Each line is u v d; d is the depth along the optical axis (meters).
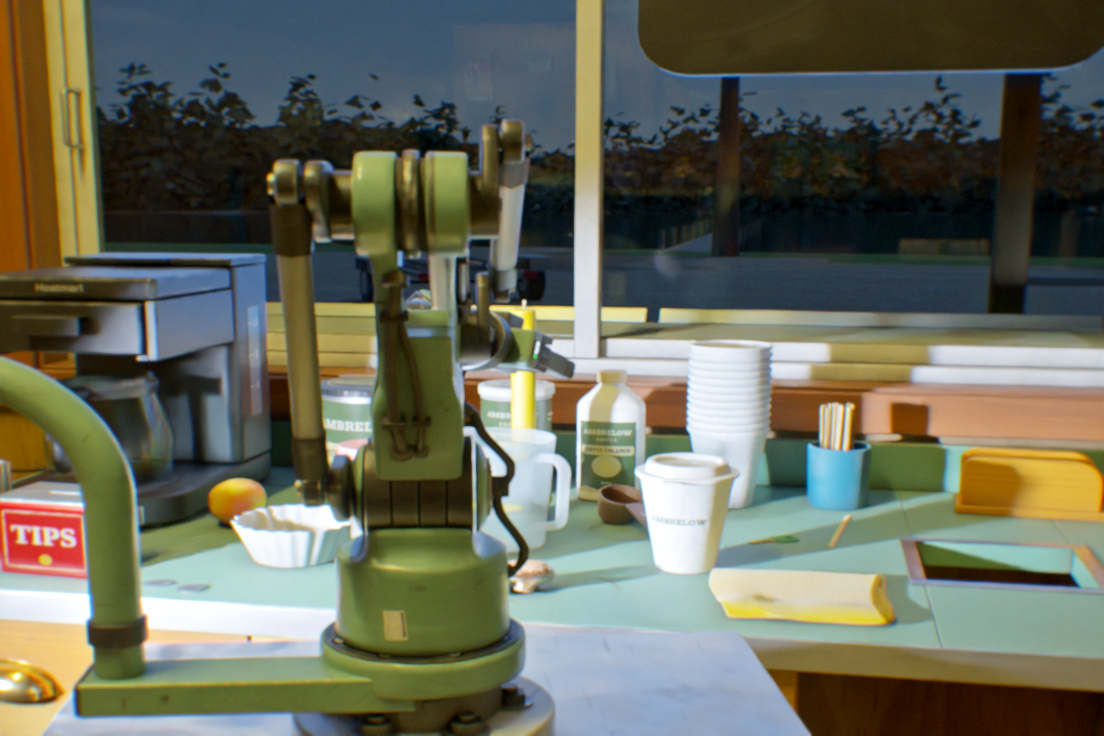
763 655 1.070
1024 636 1.068
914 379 1.648
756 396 1.465
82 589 1.192
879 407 1.590
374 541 0.706
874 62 1.493
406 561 0.705
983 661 1.038
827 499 1.496
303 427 0.661
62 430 0.675
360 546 0.736
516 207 0.708
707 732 0.814
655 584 1.210
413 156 0.625
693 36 1.524
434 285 0.713
